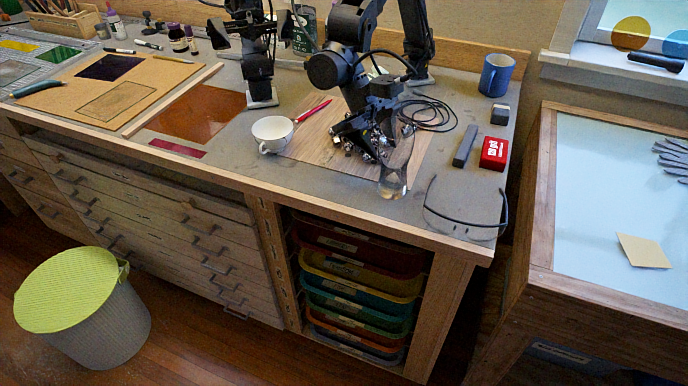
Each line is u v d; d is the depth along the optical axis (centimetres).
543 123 104.0
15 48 132.6
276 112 101.7
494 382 99.8
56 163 114.9
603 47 107.2
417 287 100.9
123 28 136.9
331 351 145.2
